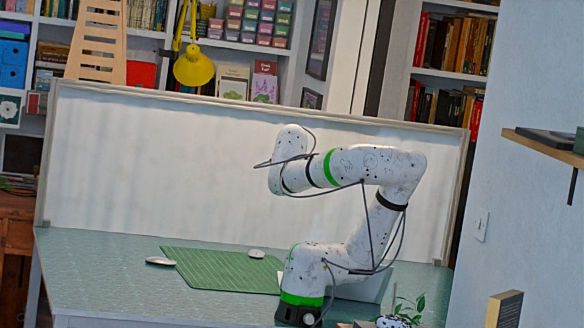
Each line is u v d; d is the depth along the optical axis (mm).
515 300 2952
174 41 5924
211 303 4477
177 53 5918
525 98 3717
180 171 5331
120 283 4554
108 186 5281
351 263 4417
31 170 6011
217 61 6225
